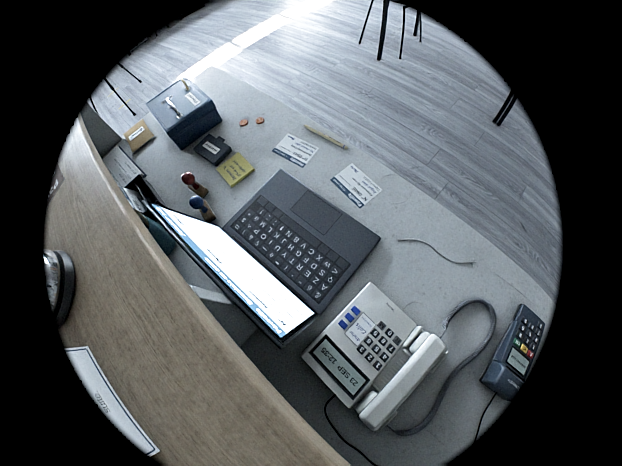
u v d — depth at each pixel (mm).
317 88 1687
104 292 180
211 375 151
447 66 1658
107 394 144
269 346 443
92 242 199
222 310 253
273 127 624
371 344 393
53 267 167
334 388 359
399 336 401
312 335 441
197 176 599
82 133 267
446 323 393
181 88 623
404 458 351
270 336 242
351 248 472
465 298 429
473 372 384
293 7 2242
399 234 487
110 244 195
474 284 435
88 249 197
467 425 353
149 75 2096
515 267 434
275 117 636
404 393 338
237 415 141
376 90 1619
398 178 530
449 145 1398
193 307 169
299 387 414
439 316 425
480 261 448
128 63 2345
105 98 2118
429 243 473
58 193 233
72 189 229
